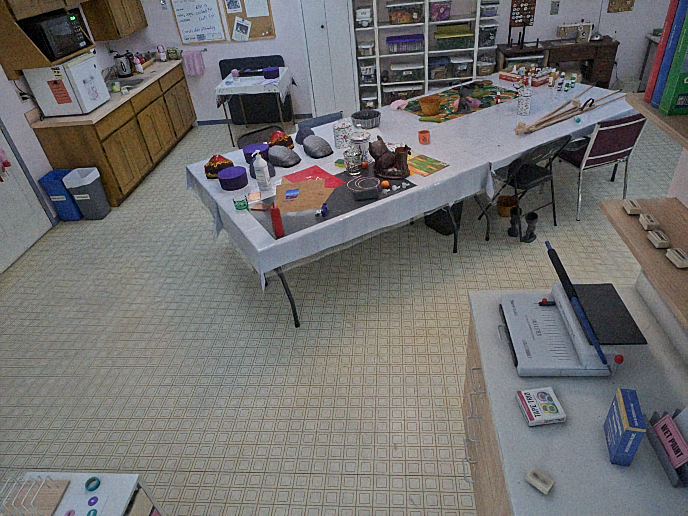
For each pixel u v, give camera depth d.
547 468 1.302
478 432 1.857
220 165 3.391
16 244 4.198
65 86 4.308
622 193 4.170
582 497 1.231
